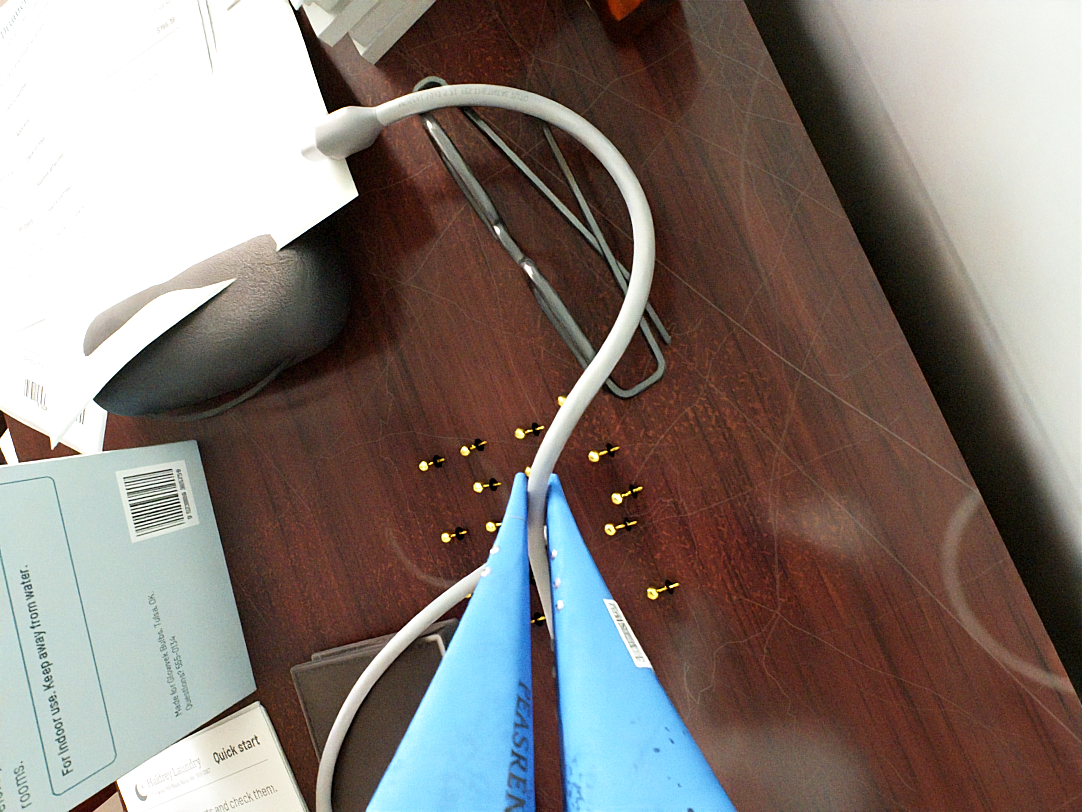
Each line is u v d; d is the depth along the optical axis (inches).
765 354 7.47
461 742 4.35
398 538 9.91
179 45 11.08
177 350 9.49
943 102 5.53
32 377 13.67
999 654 6.68
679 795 4.12
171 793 12.59
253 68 10.26
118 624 9.58
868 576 7.16
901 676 7.08
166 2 11.15
